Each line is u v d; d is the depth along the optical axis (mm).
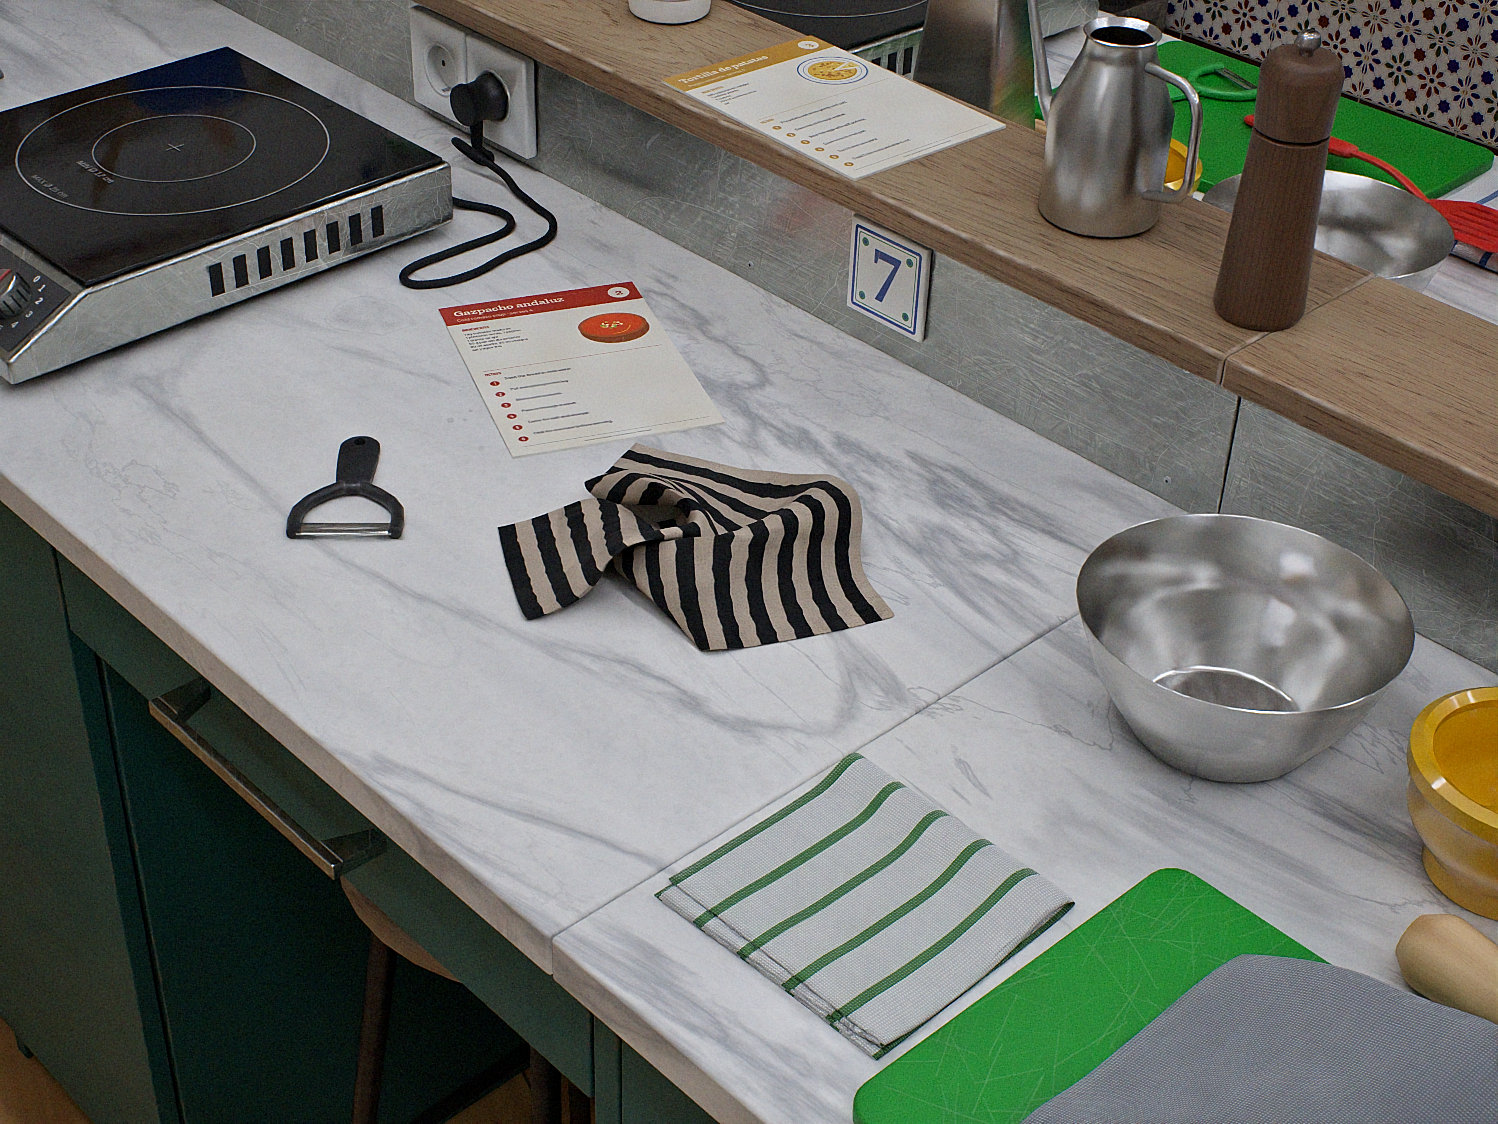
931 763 1173
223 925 1751
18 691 1643
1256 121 1250
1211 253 1388
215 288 1526
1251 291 1291
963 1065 983
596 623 1268
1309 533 1220
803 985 1028
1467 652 1262
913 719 1204
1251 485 1335
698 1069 996
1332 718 1101
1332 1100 911
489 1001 1224
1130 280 1354
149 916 1688
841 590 1295
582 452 1420
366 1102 1691
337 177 1597
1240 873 1110
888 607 1288
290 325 1547
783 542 1273
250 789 1274
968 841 1103
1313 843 1130
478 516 1355
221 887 1730
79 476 1378
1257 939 1054
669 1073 1019
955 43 1681
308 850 1238
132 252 1490
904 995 1025
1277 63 1223
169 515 1346
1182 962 1040
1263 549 1233
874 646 1258
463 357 1513
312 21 1937
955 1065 982
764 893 1077
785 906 1071
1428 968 1020
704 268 1639
